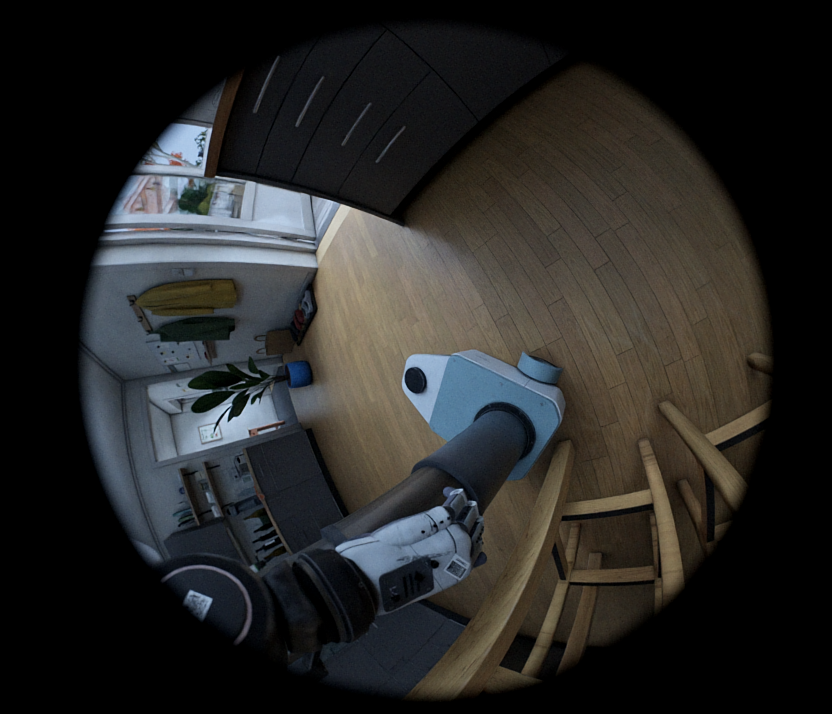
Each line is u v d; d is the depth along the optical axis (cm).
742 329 22.7
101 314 56.7
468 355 66.8
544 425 49.7
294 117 33.5
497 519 86.4
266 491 171.0
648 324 43.8
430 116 48.4
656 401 43.8
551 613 29.7
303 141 42.3
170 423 249.2
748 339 21.5
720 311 27.4
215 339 153.0
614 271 48.1
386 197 80.1
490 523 89.3
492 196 68.2
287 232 148.1
